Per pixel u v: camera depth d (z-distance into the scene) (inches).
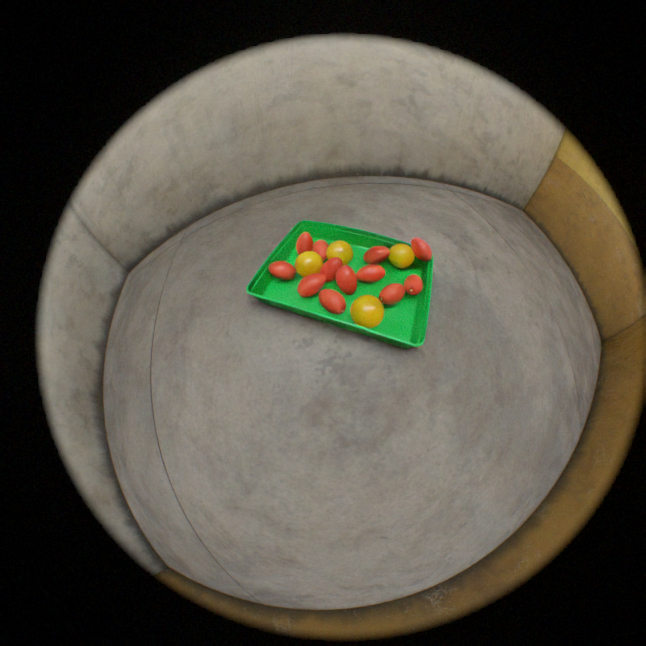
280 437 12.65
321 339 15.77
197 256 20.64
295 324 16.27
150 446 10.20
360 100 11.20
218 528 7.70
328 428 13.07
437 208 25.79
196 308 17.02
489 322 16.74
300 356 15.19
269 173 24.04
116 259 15.94
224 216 25.07
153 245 22.70
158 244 23.59
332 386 14.32
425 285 16.27
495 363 14.94
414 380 14.50
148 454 9.64
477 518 8.27
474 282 18.84
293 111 11.90
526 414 12.48
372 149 23.77
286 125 14.65
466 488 10.27
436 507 9.82
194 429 12.14
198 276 18.94
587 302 23.05
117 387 12.07
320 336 15.87
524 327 16.70
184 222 23.92
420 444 12.46
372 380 14.52
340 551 8.06
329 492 10.95
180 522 6.39
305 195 25.94
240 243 20.93
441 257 20.10
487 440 12.03
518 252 23.60
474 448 11.88
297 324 16.27
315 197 25.46
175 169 11.74
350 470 11.76
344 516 9.97
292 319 16.45
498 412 13.00
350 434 12.91
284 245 17.81
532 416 12.26
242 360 14.93
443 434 12.67
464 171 28.70
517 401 13.21
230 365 14.72
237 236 21.67
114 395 11.41
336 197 25.38
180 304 17.32
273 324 16.25
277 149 19.35
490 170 25.88
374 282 17.97
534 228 34.55
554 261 26.85
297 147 20.29
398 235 21.30
